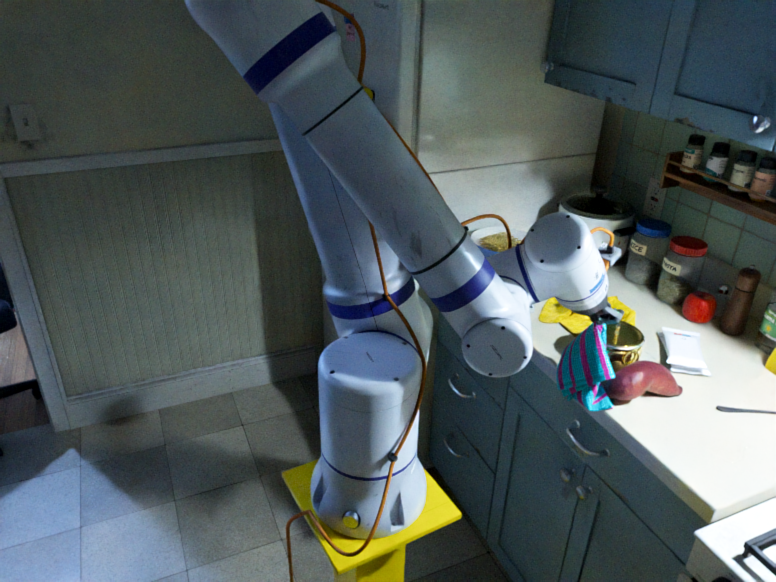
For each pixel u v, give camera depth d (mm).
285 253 2555
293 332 2746
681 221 1779
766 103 1161
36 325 2271
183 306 2482
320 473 1027
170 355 2558
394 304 996
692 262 1656
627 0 1428
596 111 1886
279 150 2343
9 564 1964
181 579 1928
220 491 2241
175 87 2107
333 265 1010
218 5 703
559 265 922
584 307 1062
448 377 1986
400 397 900
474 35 1618
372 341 981
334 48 752
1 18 1835
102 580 1920
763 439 1195
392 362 932
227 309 2566
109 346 2434
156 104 2107
